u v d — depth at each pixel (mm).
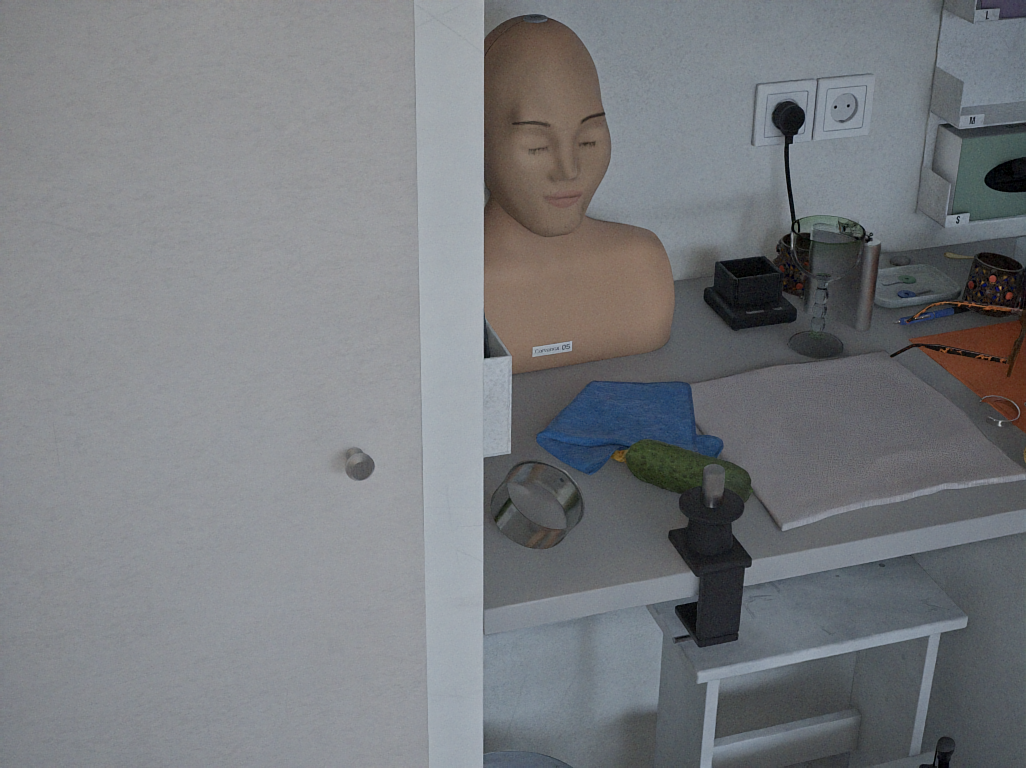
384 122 1240
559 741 2486
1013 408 1851
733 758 2379
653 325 1956
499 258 1878
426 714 1525
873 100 2130
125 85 1165
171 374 1282
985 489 1705
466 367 1381
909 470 1729
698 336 2014
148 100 1175
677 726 2238
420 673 1500
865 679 2397
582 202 1819
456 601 1494
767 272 2073
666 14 1982
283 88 1202
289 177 1236
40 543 1315
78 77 1151
